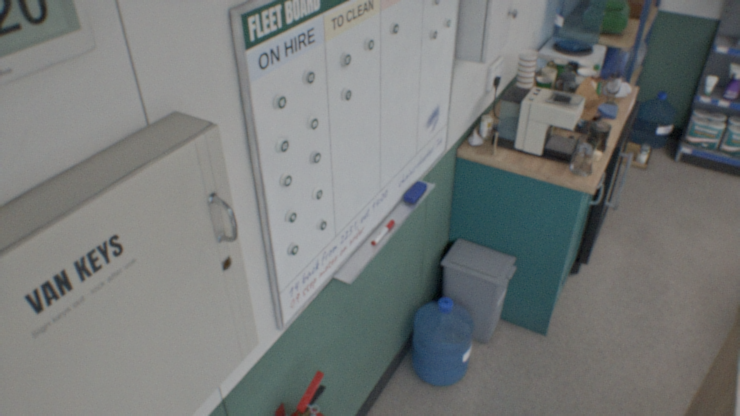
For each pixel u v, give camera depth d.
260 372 1.528
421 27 1.759
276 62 1.178
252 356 1.467
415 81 1.840
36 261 0.720
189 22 0.959
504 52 2.707
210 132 0.939
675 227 3.511
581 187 2.279
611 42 3.377
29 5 0.681
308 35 1.249
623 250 3.330
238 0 1.047
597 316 2.907
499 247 2.650
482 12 1.989
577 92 2.751
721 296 3.023
